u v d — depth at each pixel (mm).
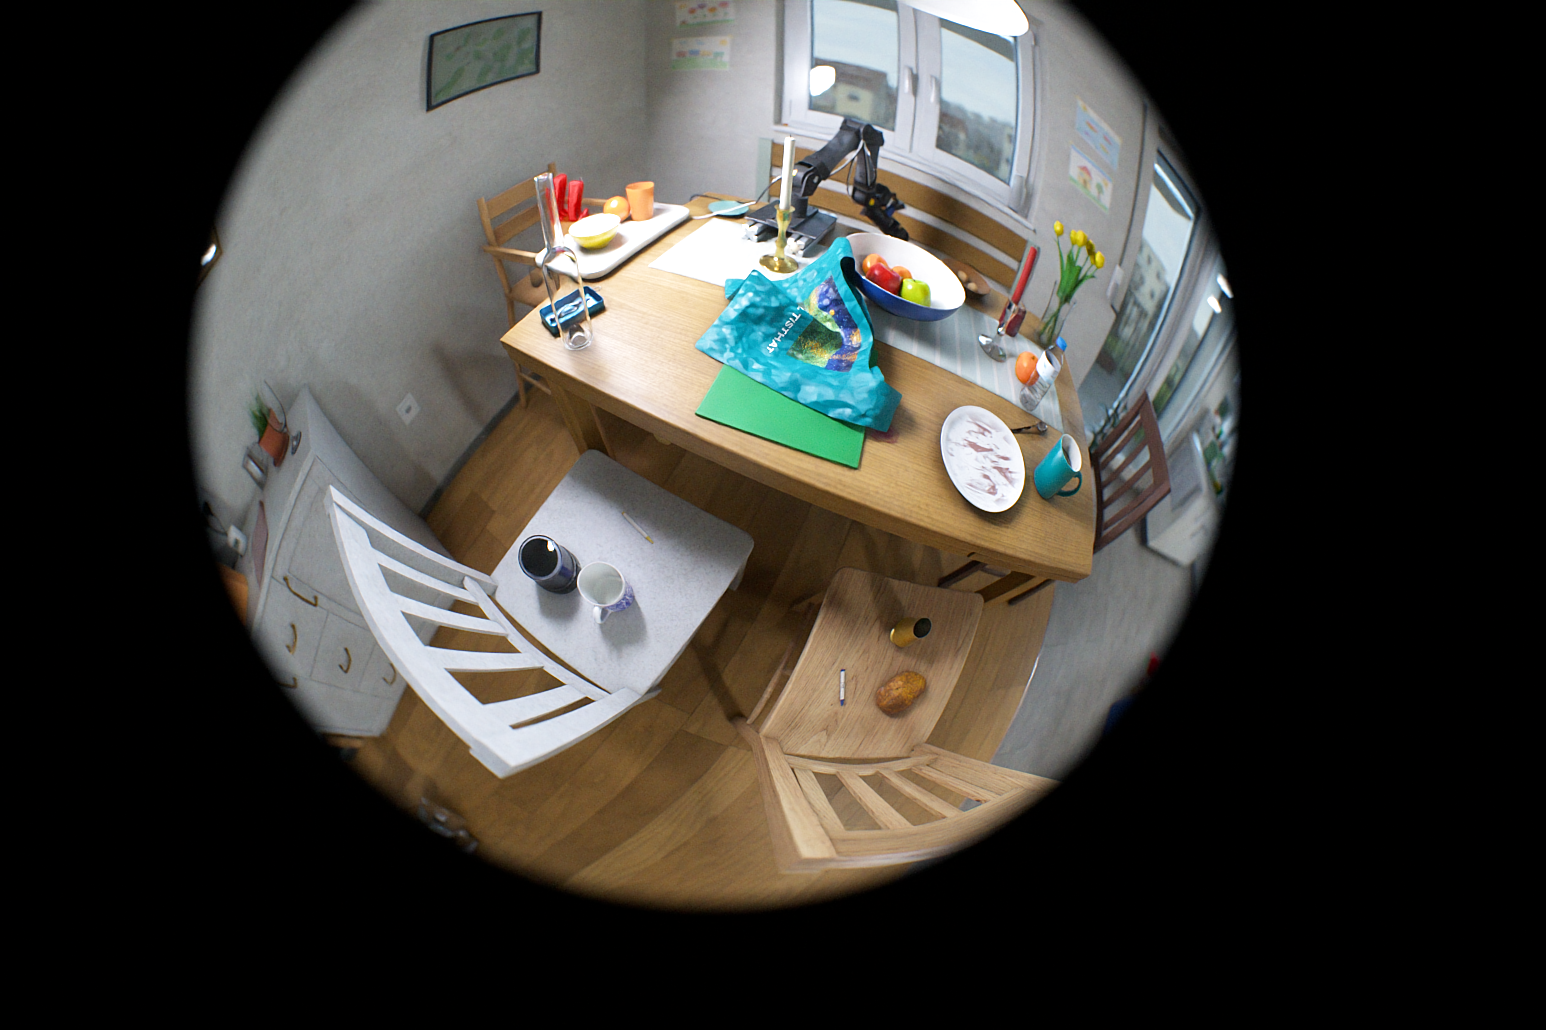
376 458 798
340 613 285
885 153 1071
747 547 681
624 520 714
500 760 83
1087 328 899
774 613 961
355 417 683
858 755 319
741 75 1088
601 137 1263
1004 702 450
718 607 979
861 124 720
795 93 1123
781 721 418
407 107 393
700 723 691
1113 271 602
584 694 370
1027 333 699
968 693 581
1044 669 456
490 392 1325
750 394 543
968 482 428
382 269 656
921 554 1048
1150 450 270
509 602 560
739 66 1052
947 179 994
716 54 1031
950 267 833
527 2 405
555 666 406
